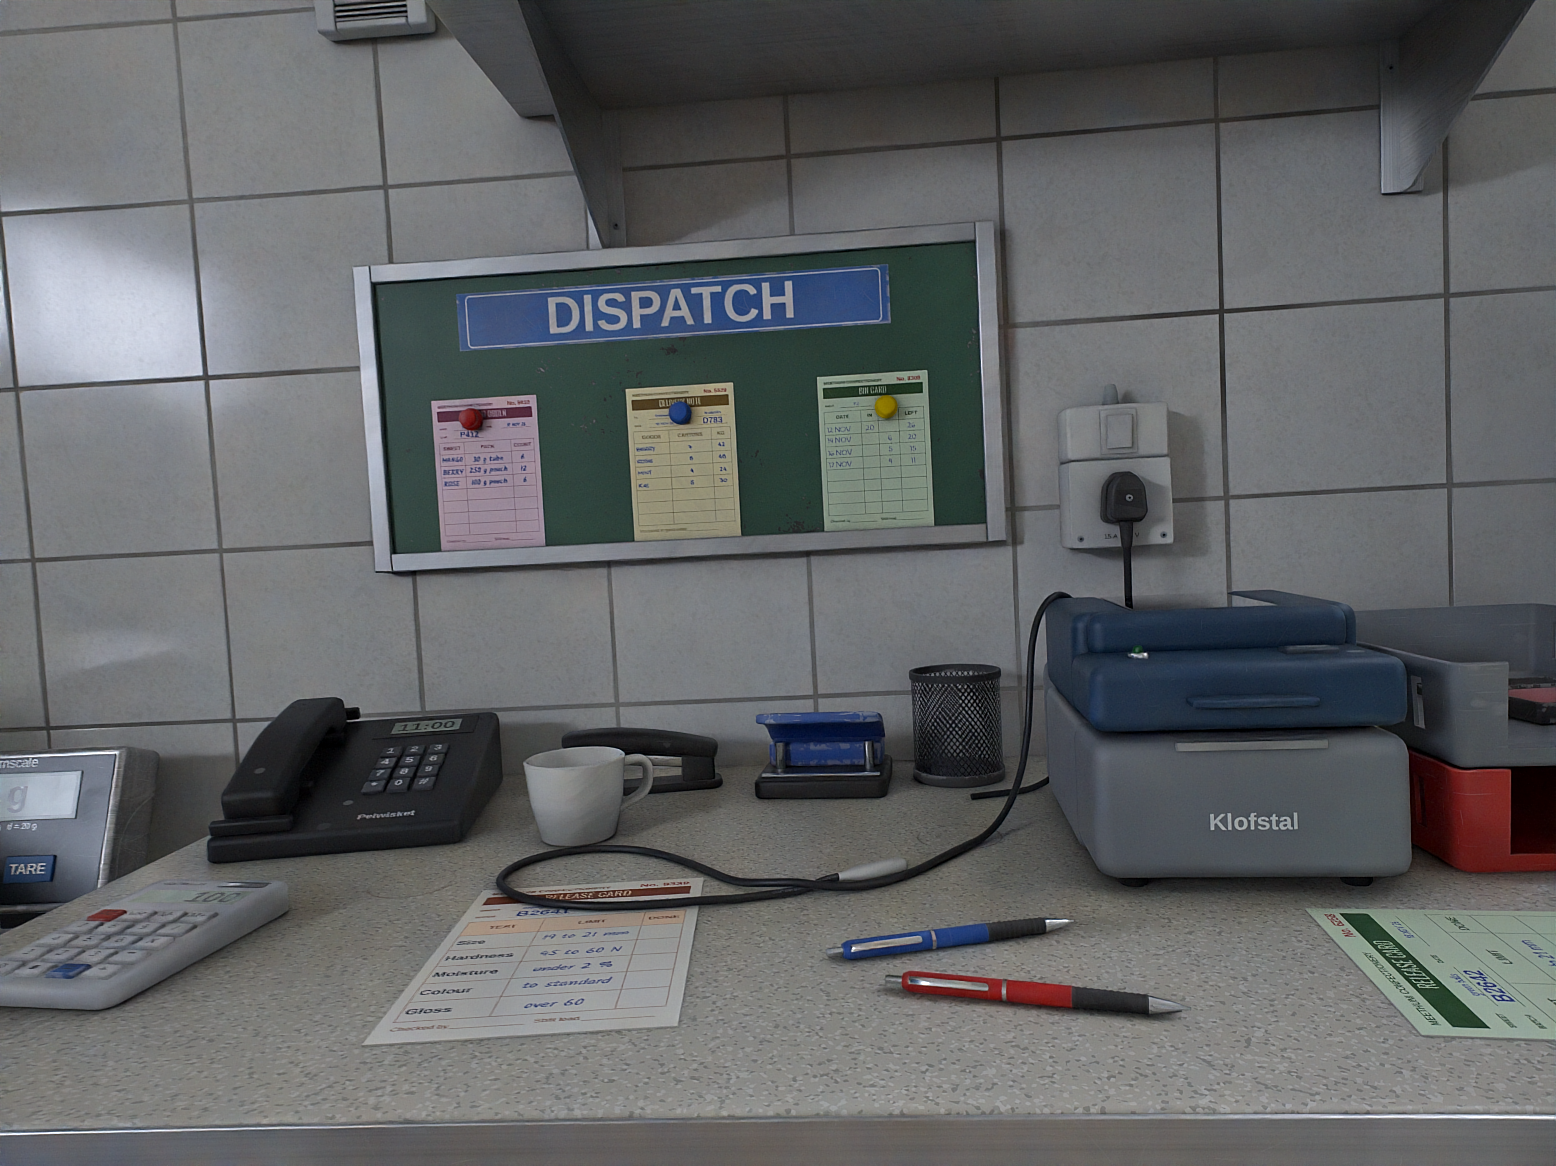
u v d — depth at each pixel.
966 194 0.998
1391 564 0.989
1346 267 0.977
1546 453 0.973
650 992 0.531
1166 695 0.624
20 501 1.085
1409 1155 0.400
